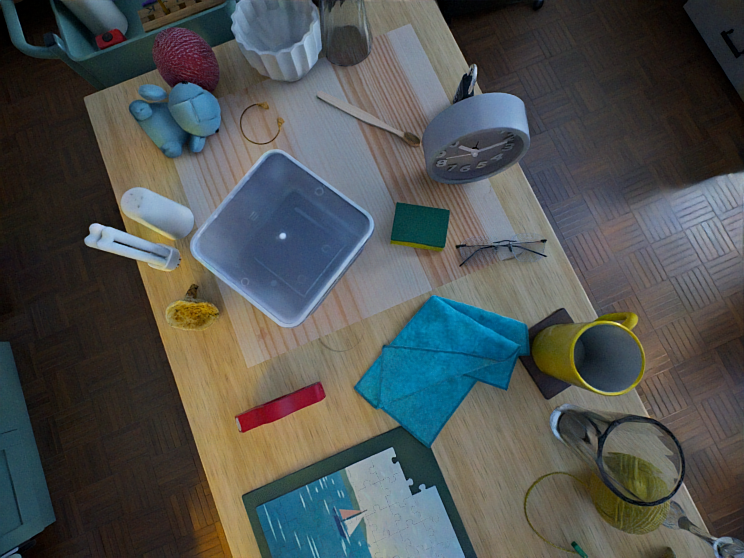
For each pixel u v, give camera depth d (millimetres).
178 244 460
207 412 428
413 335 429
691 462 1095
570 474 407
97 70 503
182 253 458
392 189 463
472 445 417
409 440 414
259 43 463
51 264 1228
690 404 1120
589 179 1233
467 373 425
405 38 495
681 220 1206
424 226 430
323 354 436
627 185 1227
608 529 401
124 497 1114
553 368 369
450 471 413
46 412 1156
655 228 1203
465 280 445
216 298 448
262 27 462
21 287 1219
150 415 1148
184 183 470
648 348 1147
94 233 330
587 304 438
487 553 400
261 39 466
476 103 336
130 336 1187
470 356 414
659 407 1120
